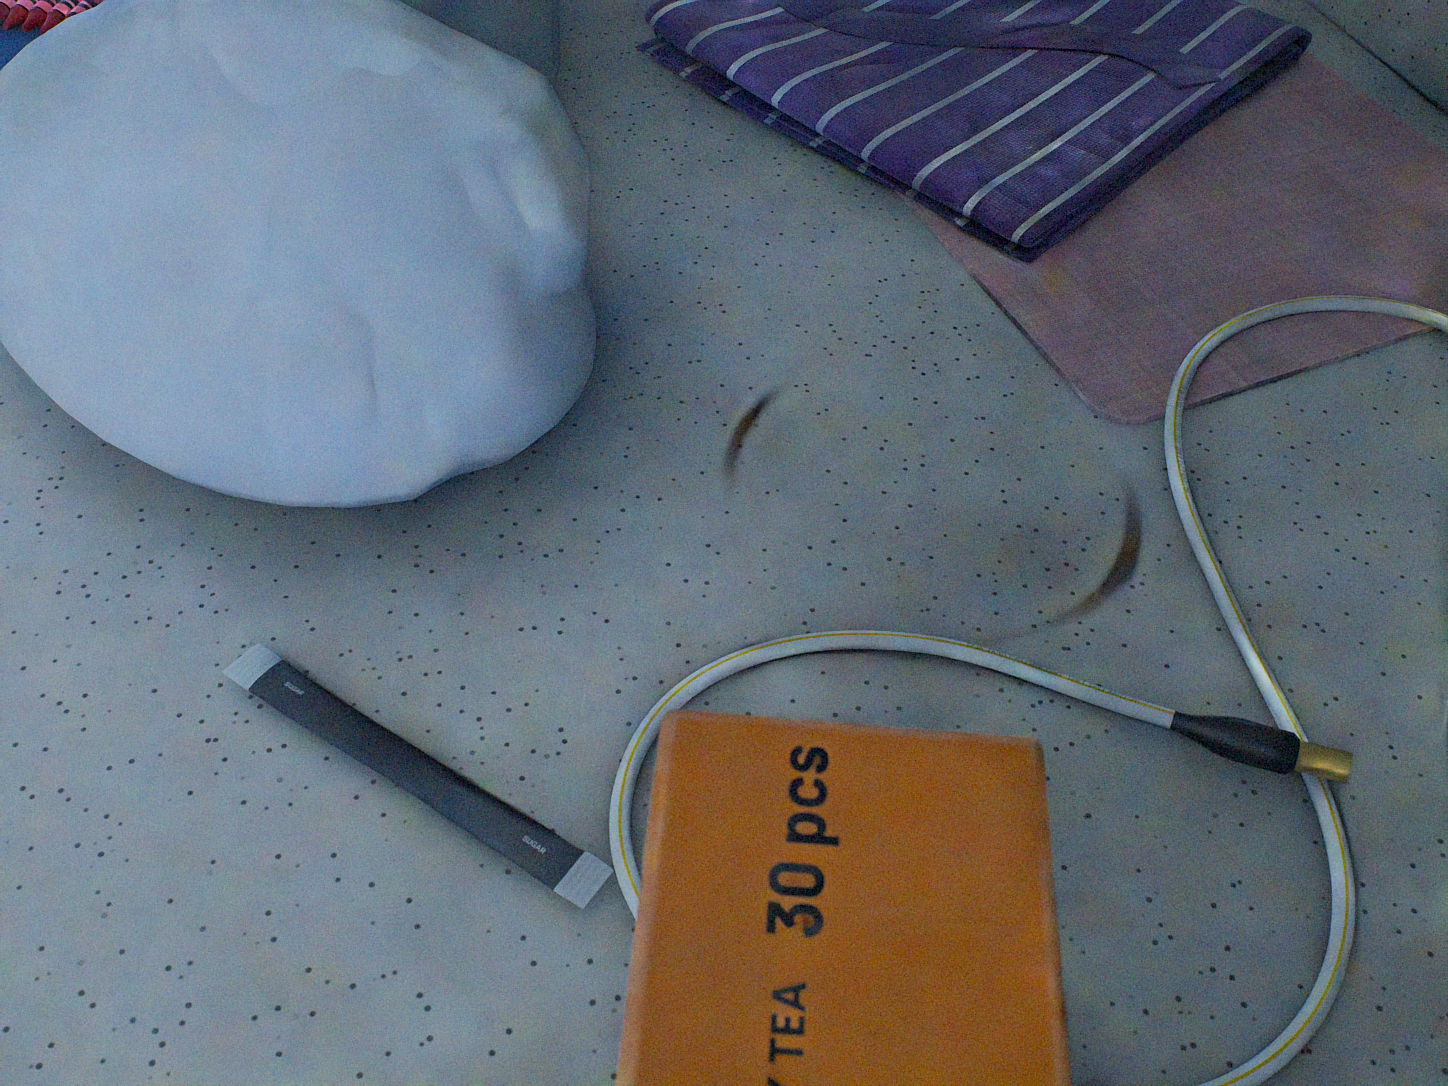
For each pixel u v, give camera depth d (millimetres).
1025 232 475
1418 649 381
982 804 198
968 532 403
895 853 192
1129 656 376
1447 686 373
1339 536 407
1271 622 385
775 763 201
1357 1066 304
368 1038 300
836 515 405
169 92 349
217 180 345
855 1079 172
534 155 369
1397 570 399
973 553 398
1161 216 504
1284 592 392
